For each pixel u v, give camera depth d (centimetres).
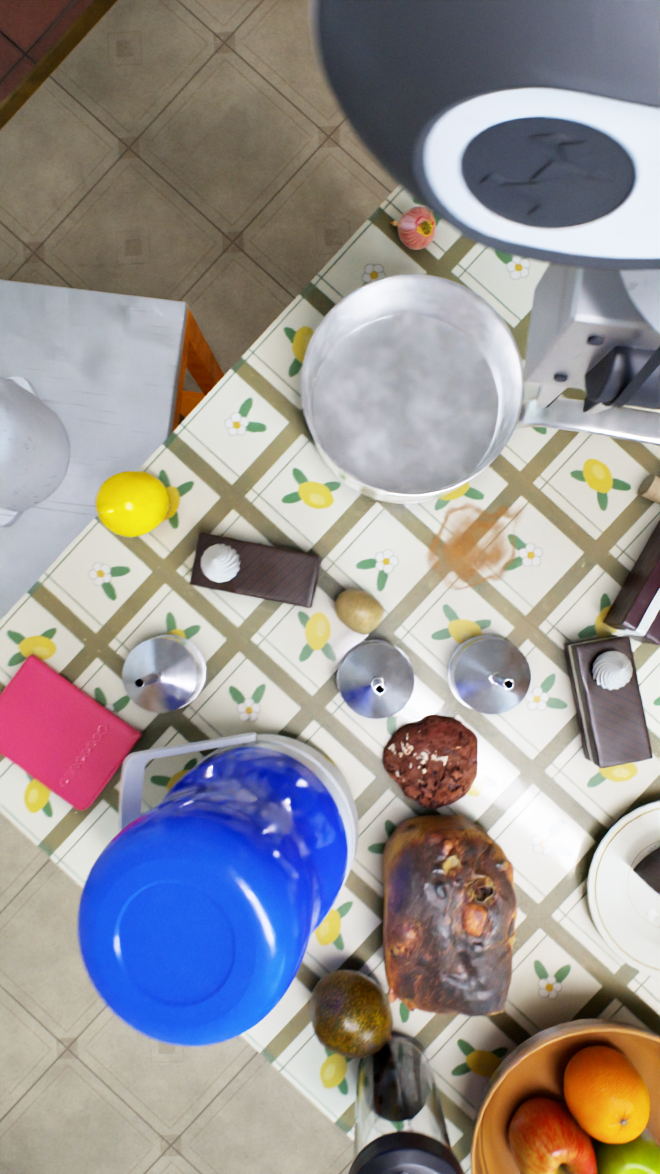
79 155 146.7
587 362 29.0
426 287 64.4
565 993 70.4
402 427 70.1
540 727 70.4
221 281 146.1
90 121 146.6
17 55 146.9
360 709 67.4
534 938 70.4
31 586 87.0
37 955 147.2
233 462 71.0
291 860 48.7
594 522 70.2
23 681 70.2
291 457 70.8
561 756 70.4
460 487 70.5
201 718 71.1
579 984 70.4
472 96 11.3
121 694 71.2
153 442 86.6
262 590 66.8
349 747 71.0
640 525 70.1
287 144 145.8
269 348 70.9
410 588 70.6
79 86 146.7
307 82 145.7
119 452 86.7
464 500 70.5
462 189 13.8
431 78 11.5
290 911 45.9
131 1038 146.9
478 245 70.4
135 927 46.2
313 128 145.7
